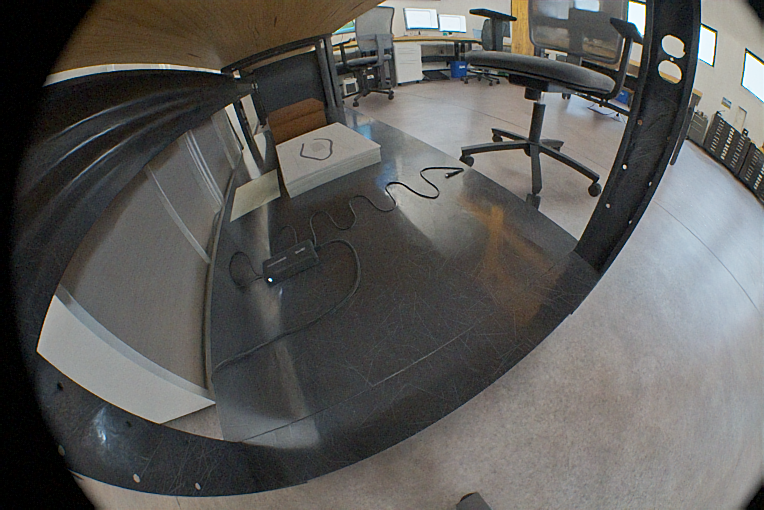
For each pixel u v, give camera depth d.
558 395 0.367
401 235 0.430
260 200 0.573
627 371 0.362
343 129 0.780
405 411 0.233
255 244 0.445
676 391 0.281
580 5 0.447
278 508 0.216
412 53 2.502
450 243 0.409
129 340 0.152
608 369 0.378
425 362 0.274
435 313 0.320
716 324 0.340
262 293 0.355
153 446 0.061
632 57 2.936
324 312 0.329
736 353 0.236
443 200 0.496
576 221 0.706
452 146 1.136
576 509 0.191
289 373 0.263
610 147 1.237
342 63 1.789
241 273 0.389
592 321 0.464
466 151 0.901
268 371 0.263
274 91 1.242
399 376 0.263
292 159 0.634
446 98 2.035
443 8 2.700
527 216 0.449
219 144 0.867
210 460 0.118
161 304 0.268
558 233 0.411
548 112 1.754
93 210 0.067
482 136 1.234
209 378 0.315
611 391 0.343
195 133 0.586
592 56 0.580
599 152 1.147
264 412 0.222
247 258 0.412
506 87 2.724
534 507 0.220
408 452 0.326
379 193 0.530
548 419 0.338
